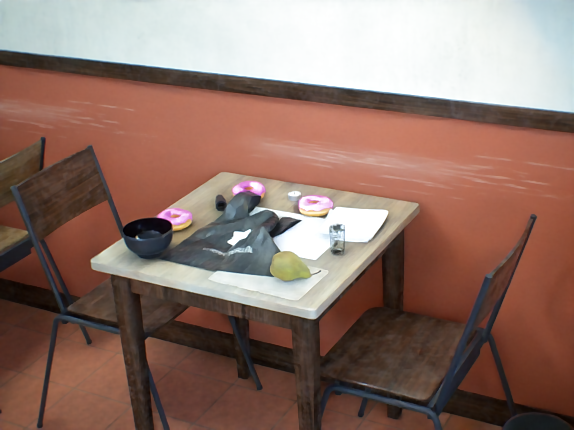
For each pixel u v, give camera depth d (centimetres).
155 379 358.9
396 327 294.6
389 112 299.7
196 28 320.5
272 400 343.8
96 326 306.9
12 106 372.8
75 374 364.4
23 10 351.9
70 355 376.2
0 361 374.8
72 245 386.9
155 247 273.7
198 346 375.0
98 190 335.8
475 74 282.2
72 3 340.3
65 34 347.1
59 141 368.5
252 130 325.8
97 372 364.8
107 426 334.9
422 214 308.1
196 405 343.3
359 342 288.1
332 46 300.0
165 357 371.8
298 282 260.8
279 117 318.9
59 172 323.2
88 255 384.9
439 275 313.8
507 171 289.2
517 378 315.1
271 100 317.8
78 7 339.8
